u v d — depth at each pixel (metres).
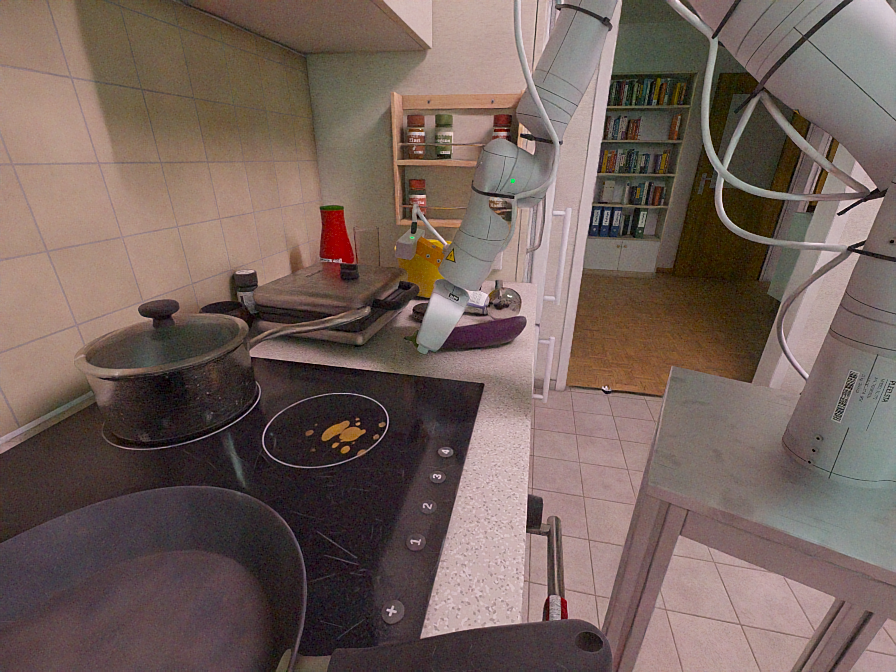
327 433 0.486
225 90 0.755
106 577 0.314
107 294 0.579
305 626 0.287
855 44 0.346
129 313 0.613
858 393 0.385
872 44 0.345
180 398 0.452
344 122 1.037
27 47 0.465
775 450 0.461
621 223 4.459
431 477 0.420
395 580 0.319
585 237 1.955
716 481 0.415
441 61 0.939
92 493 0.397
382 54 0.958
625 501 1.574
